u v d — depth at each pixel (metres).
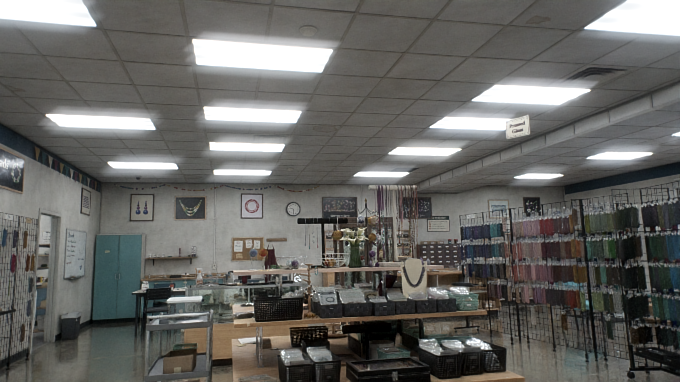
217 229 11.423
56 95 5.208
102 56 4.233
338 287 4.698
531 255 6.768
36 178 7.335
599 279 5.778
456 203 12.852
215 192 11.513
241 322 3.290
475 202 12.976
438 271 9.900
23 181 6.827
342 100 5.559
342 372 3.377
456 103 5.779
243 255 11.462
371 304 3.464
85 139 7.110
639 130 6.498
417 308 3.525
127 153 8.100
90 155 8.182
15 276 6.348
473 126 6.894
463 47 4.205
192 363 3.580
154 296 8.250
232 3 3.387
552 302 6.406
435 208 12.702
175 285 9.688
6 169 6.330
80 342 8.023
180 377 3.442
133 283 10.460
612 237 5.616
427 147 8.178
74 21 3.627
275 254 11.640
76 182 9.226
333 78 4.857
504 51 4.322
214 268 11.250
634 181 11.288
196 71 4.604
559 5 3.542
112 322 10.338
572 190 13.251
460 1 3.436
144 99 5.381
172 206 11.272
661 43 4.267
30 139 7.054
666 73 5.005
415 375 3.052
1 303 5.983
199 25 3.696
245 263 11.460
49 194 7.860
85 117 6.040
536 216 6.741
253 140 7.465
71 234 8.918
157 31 3.786
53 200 8.038
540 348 6.587
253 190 11.727
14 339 6.670
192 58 4.293
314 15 3.575
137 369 5.919
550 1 3.481
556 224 6.374
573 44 4.218
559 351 6.382
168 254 11.115
